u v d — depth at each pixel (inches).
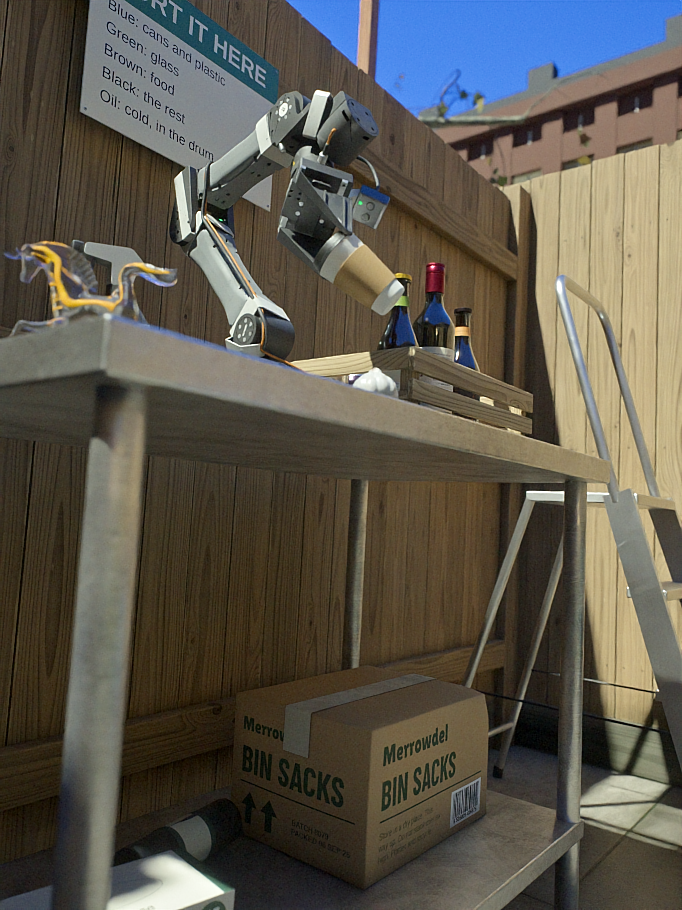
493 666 85.35
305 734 39.18
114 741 19.25
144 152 48.65
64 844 18.64
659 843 63.28
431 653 76.45
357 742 37.05
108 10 44.80
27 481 41.88
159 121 47.75
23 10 42.13
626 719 81.50
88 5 45.47
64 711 43.44
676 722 53.44
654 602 55.76
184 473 50.94
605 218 89.30
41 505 42.49
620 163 88.84
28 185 42.20
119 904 28.88
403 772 38.71
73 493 44.13
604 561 84.93
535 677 88.64
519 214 92.97
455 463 39.04
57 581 43.21
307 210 36.08
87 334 18.62
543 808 47.70
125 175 47.43
